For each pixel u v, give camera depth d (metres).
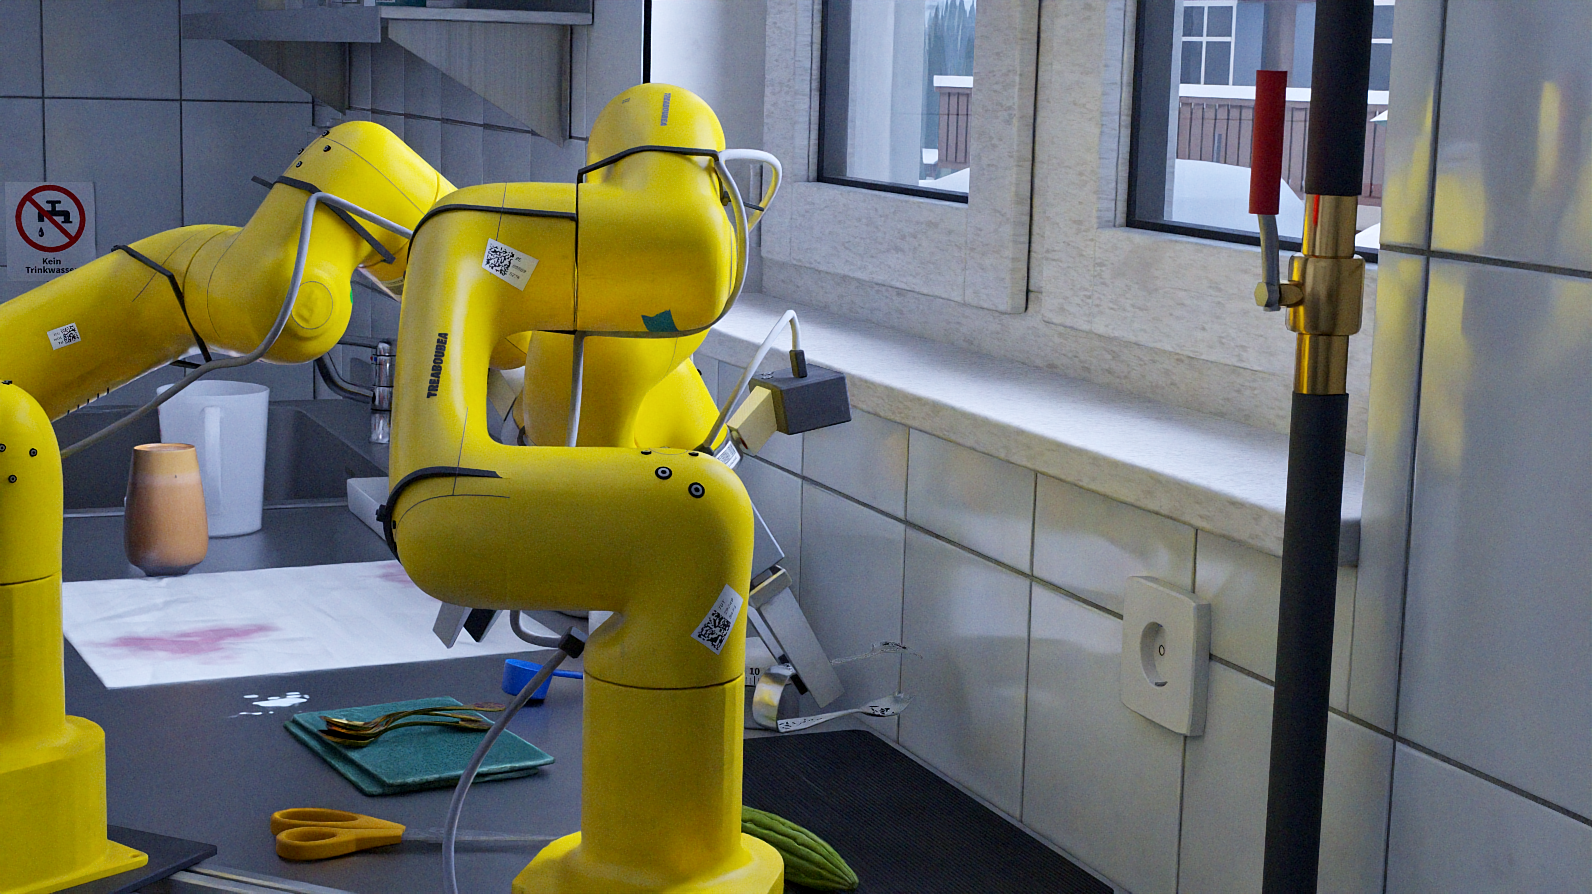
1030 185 1.890
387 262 1.492
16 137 3.662
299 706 1.903
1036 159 1.886
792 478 2.030
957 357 1.942
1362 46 1.195
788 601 1.582
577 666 2.050
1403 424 1.254
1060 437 1.541
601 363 1.426
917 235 2.044
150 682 1.957
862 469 1.896
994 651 1.696
